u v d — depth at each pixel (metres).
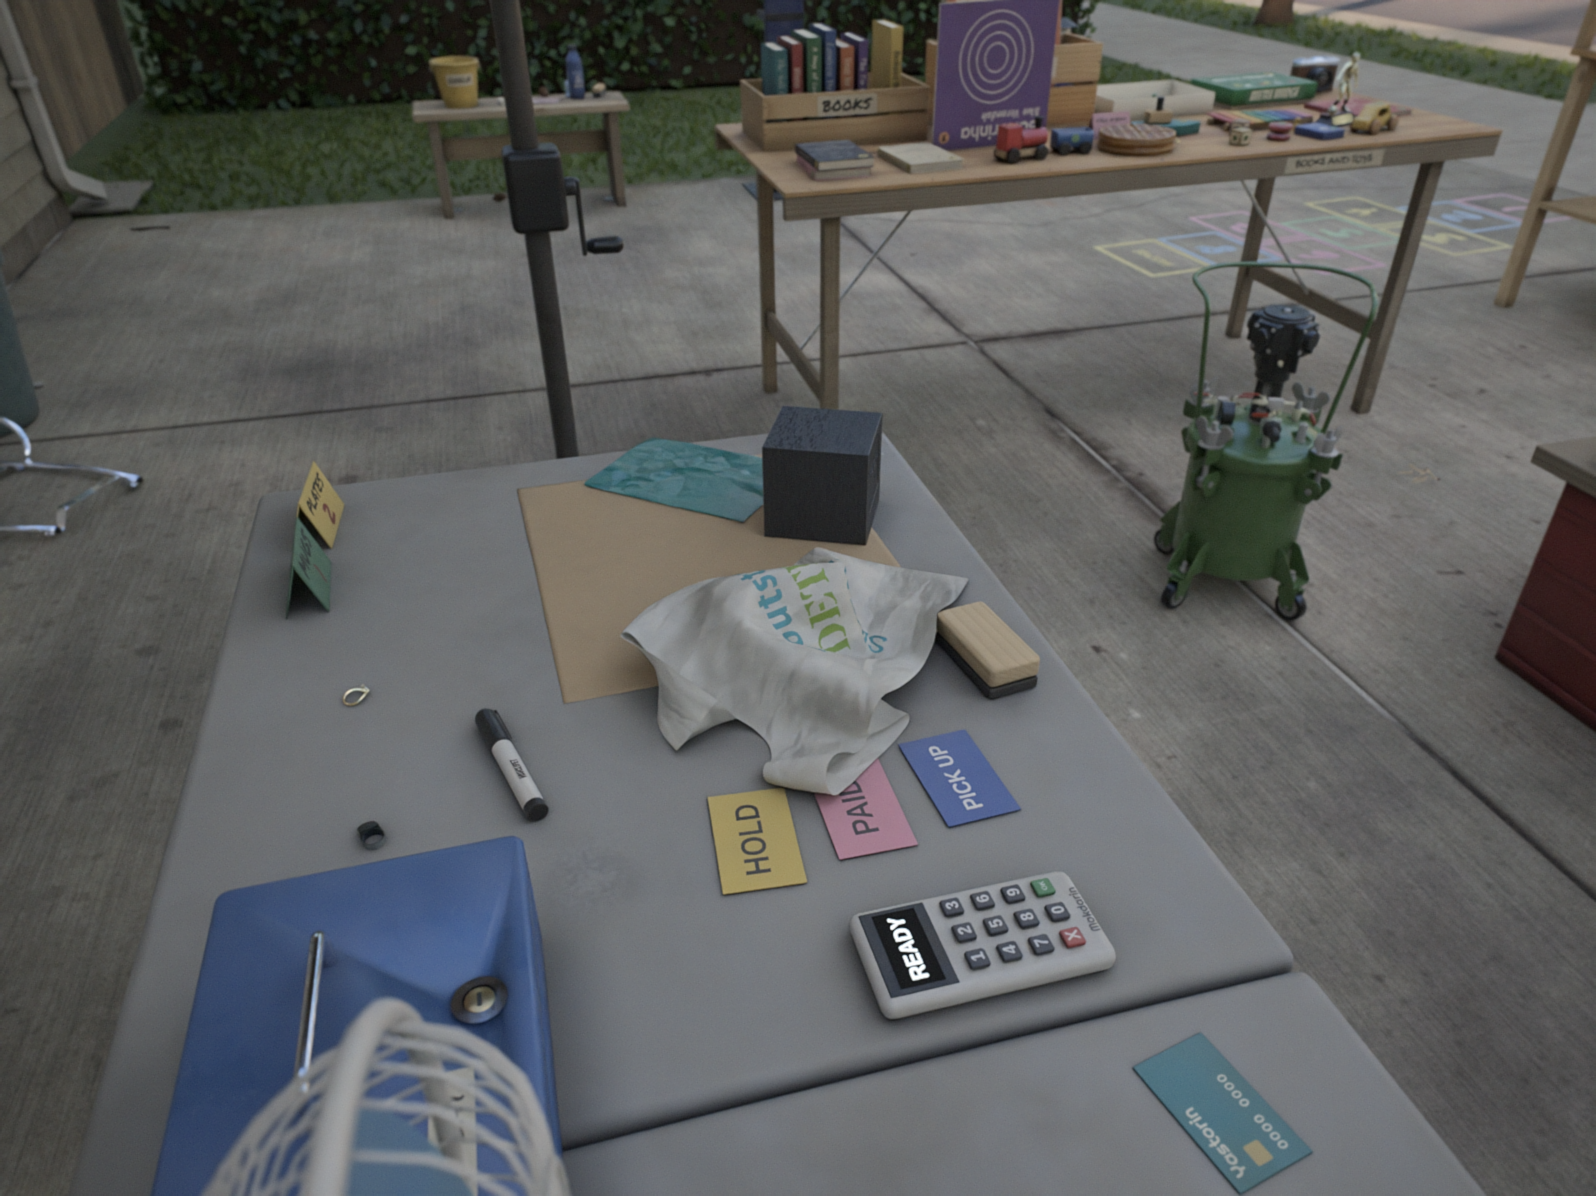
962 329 3.862
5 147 4.466
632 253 4.630
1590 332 3.736
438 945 0.655
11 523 2.801
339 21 7.039
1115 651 2.309
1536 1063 1.533
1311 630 2.363
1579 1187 1.396
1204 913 0.791
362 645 1.069
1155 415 3.260
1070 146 2.698
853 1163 0.644
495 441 3.167
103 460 3.086
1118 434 3.159
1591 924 1.725
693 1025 0.720
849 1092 0.680
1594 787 1.969
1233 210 5.037
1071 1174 0.638
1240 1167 0.640
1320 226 4.805
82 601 2.508
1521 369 3.493
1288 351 2.178
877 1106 0.673
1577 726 2.103
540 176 1.730
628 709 0.985
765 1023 0.720
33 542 2.723
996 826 0.862
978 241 4.714
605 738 0.953
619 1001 0.735
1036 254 4.553
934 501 1.295
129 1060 0.707
